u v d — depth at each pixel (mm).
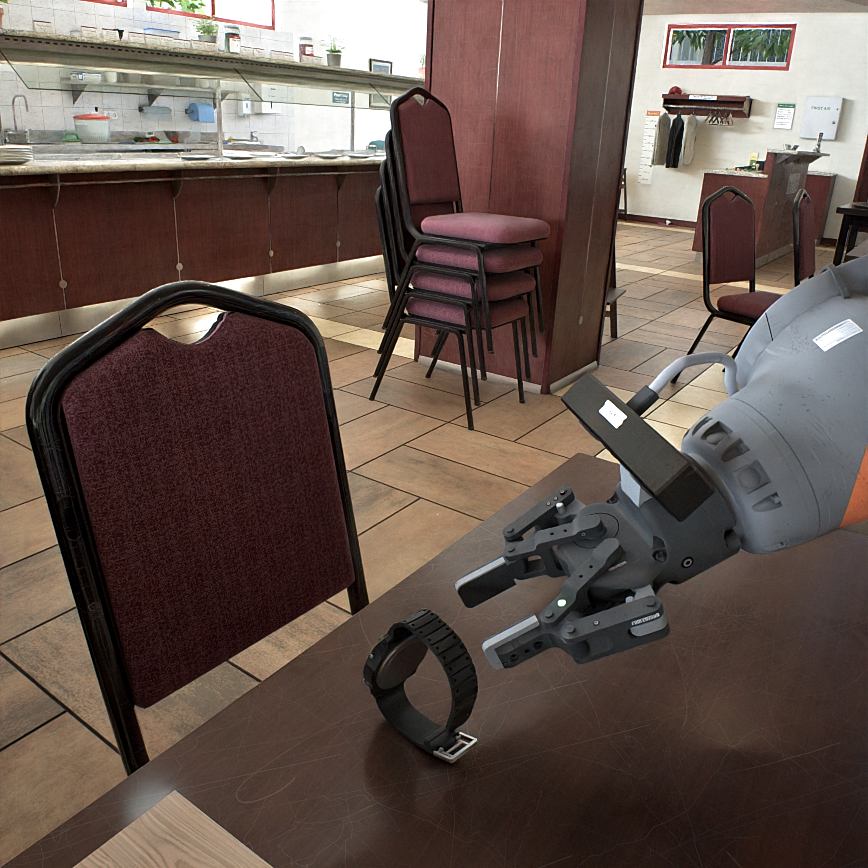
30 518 2155
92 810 408
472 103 3191
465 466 2639
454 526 2238
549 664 546
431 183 2939
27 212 3517
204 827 402
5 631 1676
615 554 448
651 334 4550
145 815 407
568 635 420
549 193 3110
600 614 423
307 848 395
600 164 3269
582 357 3660
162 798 419
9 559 1950
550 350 3315
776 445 429
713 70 9693
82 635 1681
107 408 739
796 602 633
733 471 435
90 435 728
